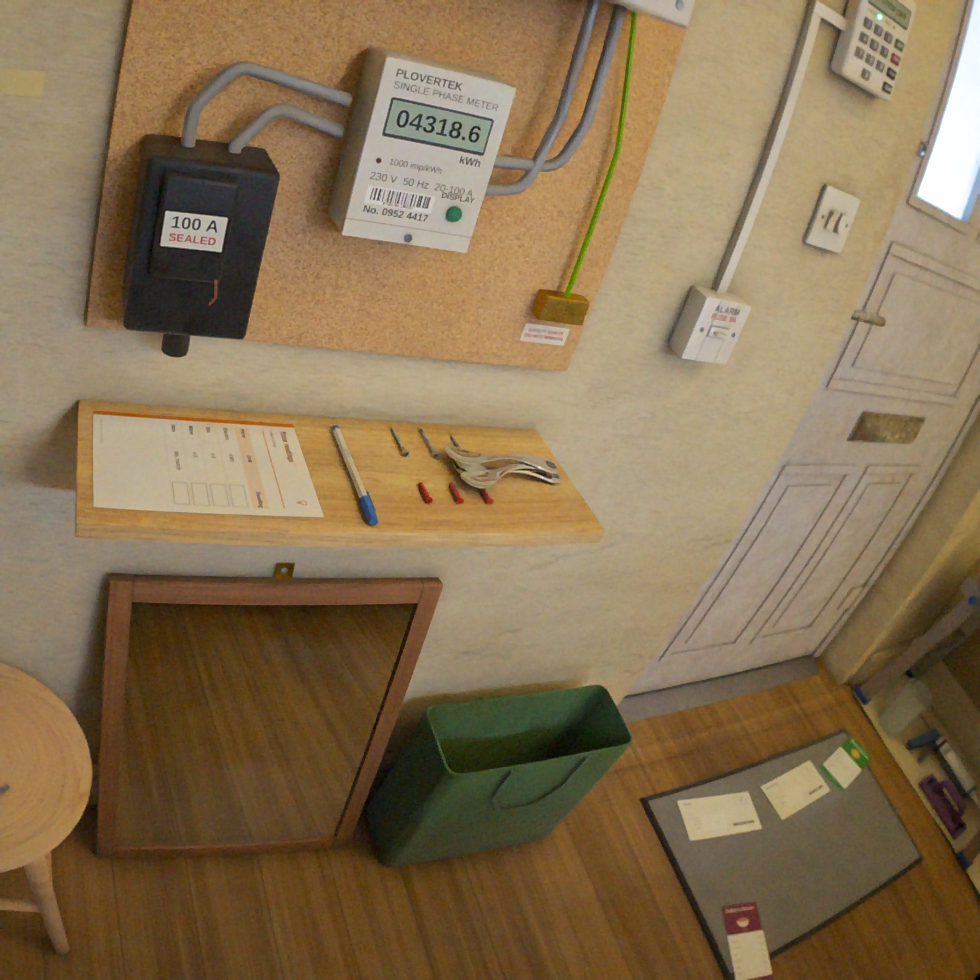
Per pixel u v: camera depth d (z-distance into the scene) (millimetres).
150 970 992
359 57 683
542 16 686
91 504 697
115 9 631
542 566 1126
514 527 795
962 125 1023
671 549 1183
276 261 777
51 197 710
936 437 1471
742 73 762
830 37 750
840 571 1650
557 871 1267
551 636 1235
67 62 647
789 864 1270
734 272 908
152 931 1056
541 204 796
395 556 1047
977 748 1513
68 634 1018
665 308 916
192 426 829
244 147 697
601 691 1278
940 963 955
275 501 755
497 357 889
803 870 1253
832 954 1048
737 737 1611
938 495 1577
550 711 1287
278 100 692
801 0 720
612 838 1343
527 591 1151
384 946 1100
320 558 1022
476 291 837
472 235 801
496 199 784
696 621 1573
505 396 937
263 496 758
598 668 1333
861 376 1271
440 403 923
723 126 795
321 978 1031
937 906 1106
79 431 782
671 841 1334
